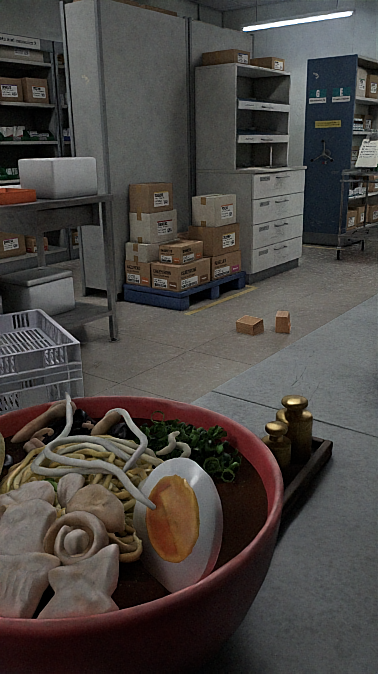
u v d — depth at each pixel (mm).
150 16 4239
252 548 231
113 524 235
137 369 3119
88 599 205
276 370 657
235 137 4661
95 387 2897
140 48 4215
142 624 203
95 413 371
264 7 7679
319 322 3875
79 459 280
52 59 5530
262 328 3677
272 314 4074
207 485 242
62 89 6106
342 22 7142
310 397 586
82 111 4165
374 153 5504
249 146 5549
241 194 4759
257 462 309
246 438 323
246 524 266
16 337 2768
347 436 507
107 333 3727
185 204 4958
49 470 281
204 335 3654
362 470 455
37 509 238
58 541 224
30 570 216
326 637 302
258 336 3617
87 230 4453
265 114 5413
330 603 324
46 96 5593
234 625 243
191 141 4871
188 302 4240
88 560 216
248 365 3147
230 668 285
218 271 4546
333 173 6449
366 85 6450
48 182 3050
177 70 4578
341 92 6166
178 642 215
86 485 278
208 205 4404
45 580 213
